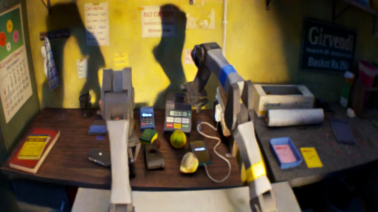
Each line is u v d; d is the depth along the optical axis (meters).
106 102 0.701
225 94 1.280
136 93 1.568
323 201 1.210
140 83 1.542
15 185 1.201
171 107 1.381
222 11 1.334
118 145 0.701
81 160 1.203
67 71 1.569
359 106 1.179
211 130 1.351
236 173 1.056
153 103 1.578
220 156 1.163
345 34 1.210
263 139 1.165
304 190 1.416
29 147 1.234
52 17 1.454
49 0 1.412
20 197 1.229
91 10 1.417
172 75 1.502
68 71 1.568
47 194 1.181
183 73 1.490
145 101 1.580
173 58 1.466
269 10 1.286
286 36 1.320
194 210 0.863
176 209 0.876
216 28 1.373
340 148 0.987
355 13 1.146
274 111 1.214
